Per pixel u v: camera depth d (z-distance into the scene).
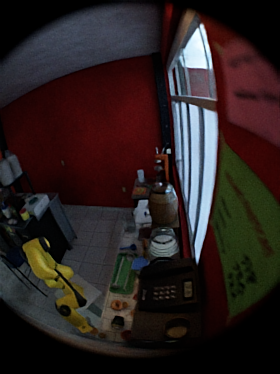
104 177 2.986
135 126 2.428
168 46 1.004
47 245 0.816
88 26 0.707
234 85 0.199
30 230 1.606
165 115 2.146
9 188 1.603
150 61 1.882
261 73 0.114
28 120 2.680
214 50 0.222
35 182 3.456
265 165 0.159
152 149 2.560
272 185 0.144
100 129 2.550
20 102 2.499
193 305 0.383
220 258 0.320
